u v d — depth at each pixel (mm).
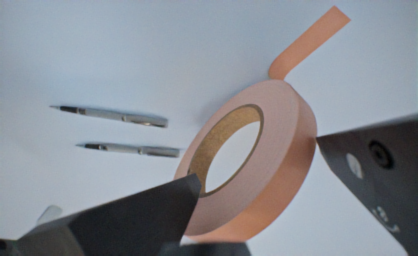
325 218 310
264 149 114
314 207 297
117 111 227
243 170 117
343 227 319
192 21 169
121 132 244
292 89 129
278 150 105
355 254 364
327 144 91
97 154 269
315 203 291
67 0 168
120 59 193
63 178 305
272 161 103
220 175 273
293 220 319
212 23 169
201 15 166
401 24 159
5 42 192
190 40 178
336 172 93
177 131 236
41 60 200
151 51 186
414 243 56
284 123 114
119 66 197
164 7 165
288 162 100
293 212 307
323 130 220
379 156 54
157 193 98
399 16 156
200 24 170
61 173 299
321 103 202
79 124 242
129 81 205
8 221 397
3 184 326
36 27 182
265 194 97
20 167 298
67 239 64
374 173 61
